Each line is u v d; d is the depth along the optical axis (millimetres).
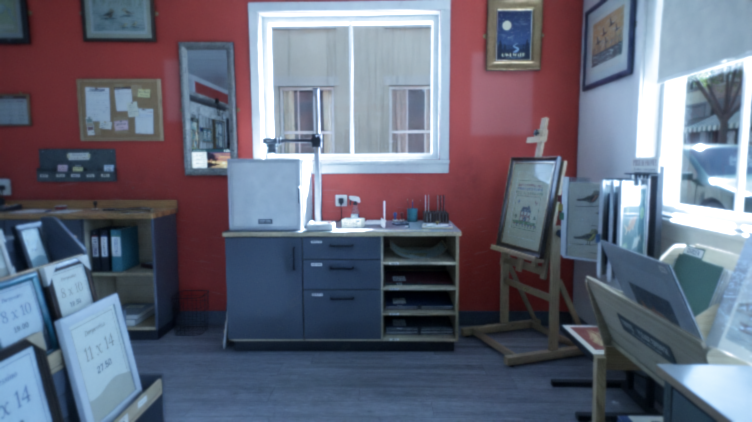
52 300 1723
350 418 2432
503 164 3675
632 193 2244
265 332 3220
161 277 3521
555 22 3571
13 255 1789
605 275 2317
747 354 1555
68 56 3677
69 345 1621
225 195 3747
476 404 2565
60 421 1524
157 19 3636
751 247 1666
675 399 1134
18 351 1423
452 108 3645
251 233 3150
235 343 3304
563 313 3764
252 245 3168
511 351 3107
